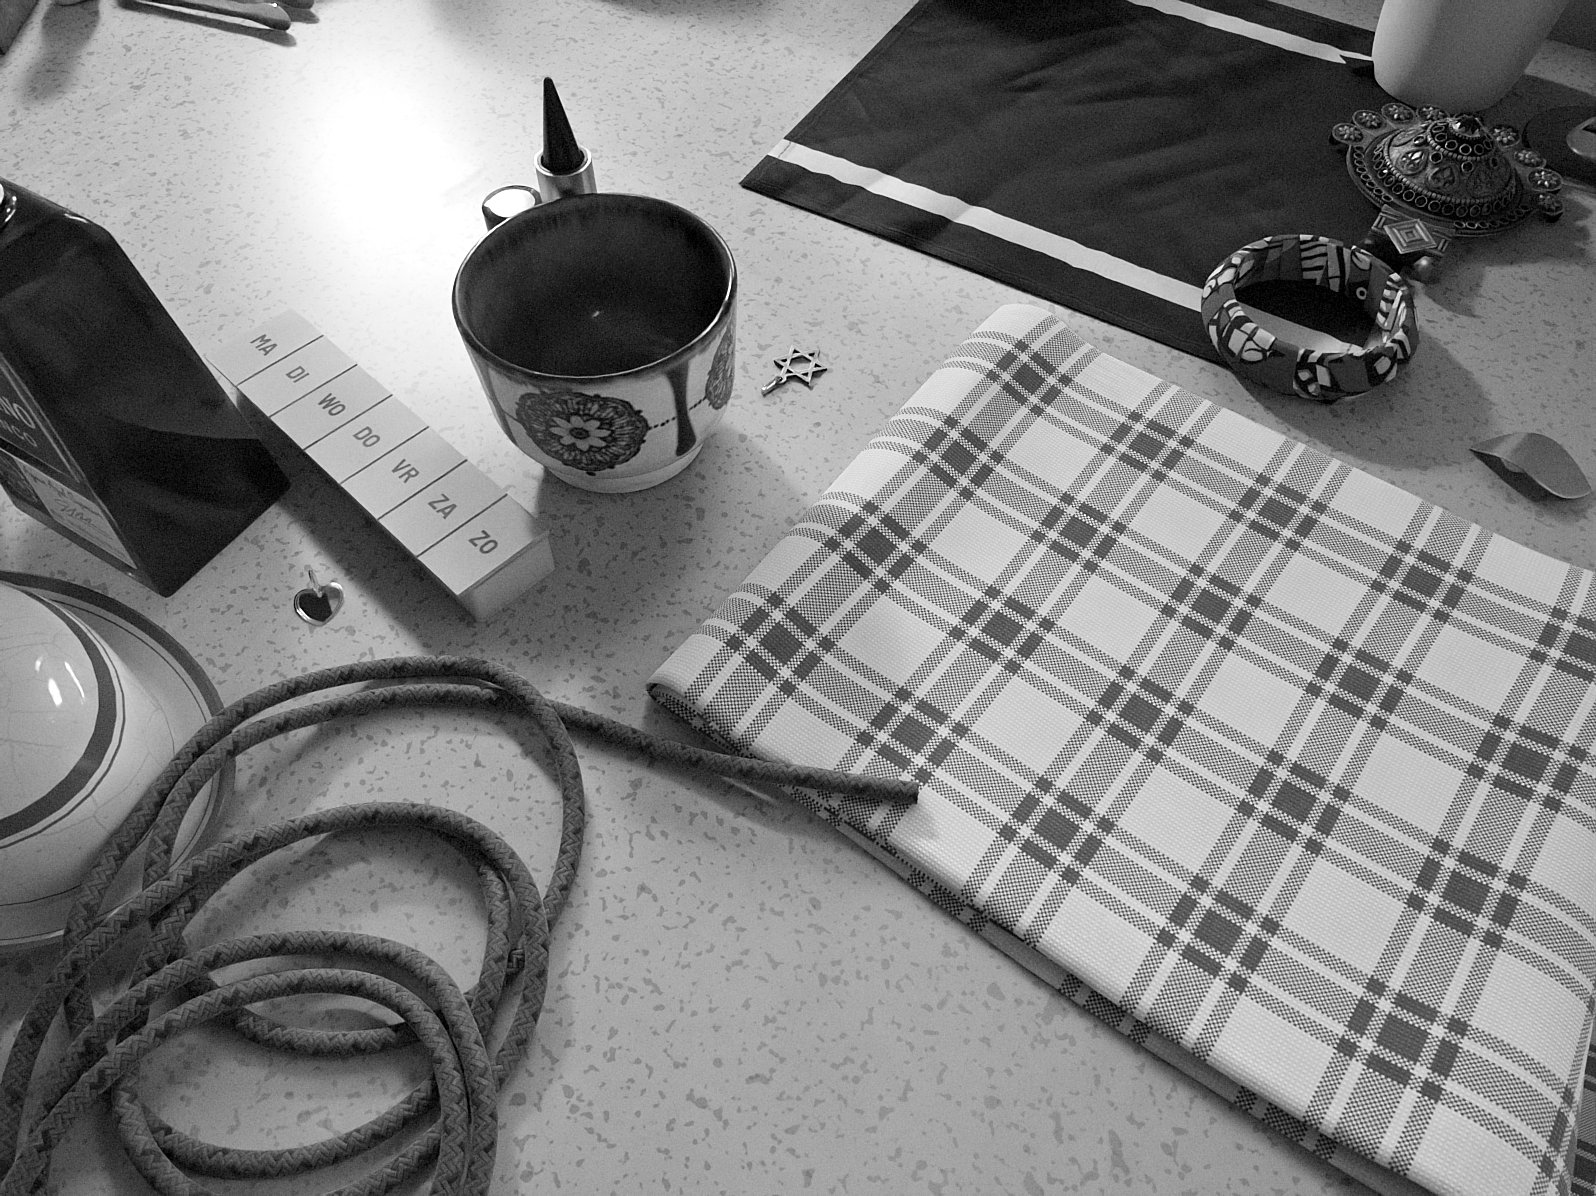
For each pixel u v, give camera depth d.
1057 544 0.425
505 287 0.435
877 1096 0.324
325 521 0.439
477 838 0.354
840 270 0.518
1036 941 0.341
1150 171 0.556
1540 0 0.526
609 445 0.405
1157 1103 0.323
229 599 0.420
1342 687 0.391
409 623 0.413
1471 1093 0.312
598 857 0.364
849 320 0.500
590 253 0.448
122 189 0.552
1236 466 0.445
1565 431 0.463
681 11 0.638
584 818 0.367
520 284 0.441
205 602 0.419
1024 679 0.393
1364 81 0.593
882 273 0.517
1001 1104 0.323
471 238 0.531
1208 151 0.565
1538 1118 0.310
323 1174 0.314
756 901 0.356
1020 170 0.556
